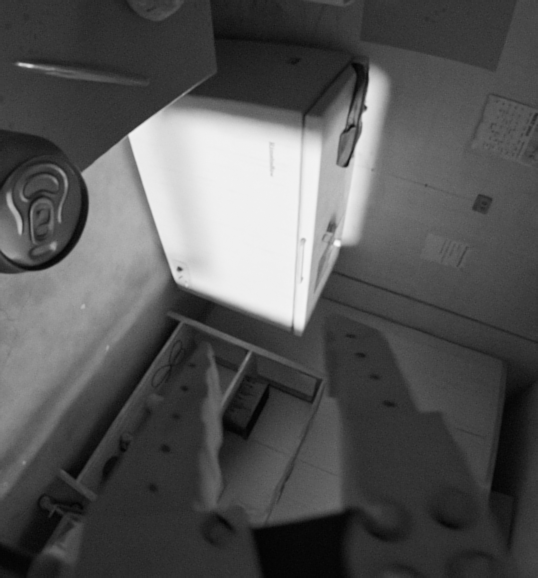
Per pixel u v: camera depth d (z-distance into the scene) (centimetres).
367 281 258.7
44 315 137.4
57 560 5.3
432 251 211.7
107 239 160.2
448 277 220.8
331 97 111.6
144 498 6.0
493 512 198.4
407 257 225.2
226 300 212.3
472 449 210.9
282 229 147.9
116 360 195.8
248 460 216.7
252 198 142.2
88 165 30.0
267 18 151.6
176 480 6.4
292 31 152.0
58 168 14.6
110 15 25.3
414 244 215.1
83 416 180.2
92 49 25.3
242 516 5.0
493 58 121.8
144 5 25.8
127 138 149.3
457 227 191.5
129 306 192.8
